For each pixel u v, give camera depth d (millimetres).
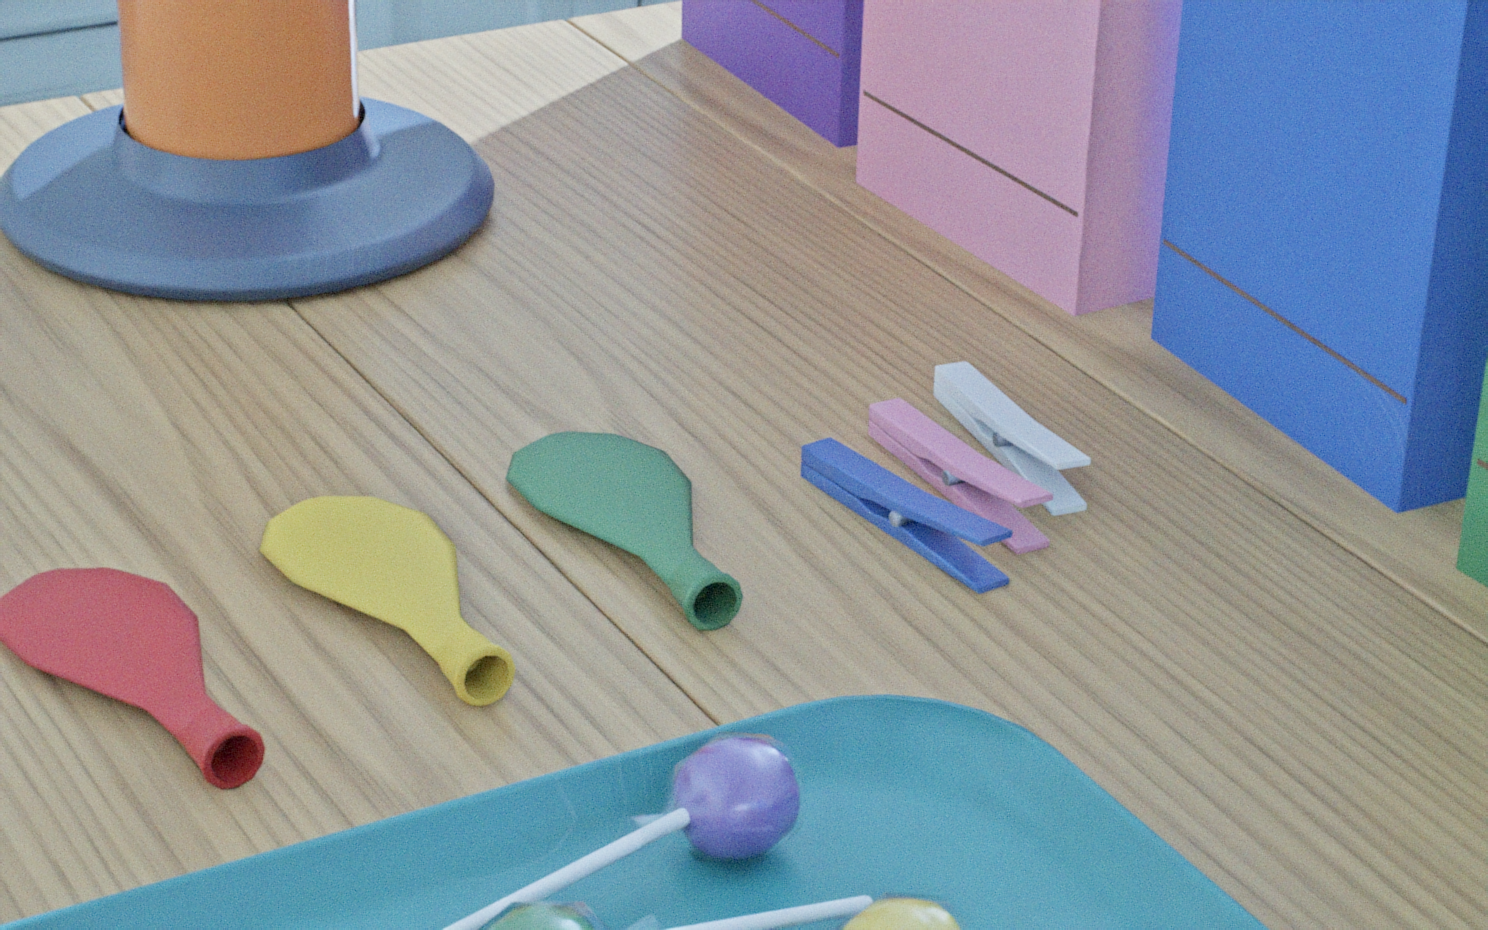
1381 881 652
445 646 706
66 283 901
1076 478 811
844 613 745
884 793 671
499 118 1028
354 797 669
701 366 864
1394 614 752
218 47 895
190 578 751
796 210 965
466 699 700
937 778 673
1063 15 874
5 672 710
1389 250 781
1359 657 734
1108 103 876
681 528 768
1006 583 760
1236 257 843
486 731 694
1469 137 756
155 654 707
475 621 737
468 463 808
